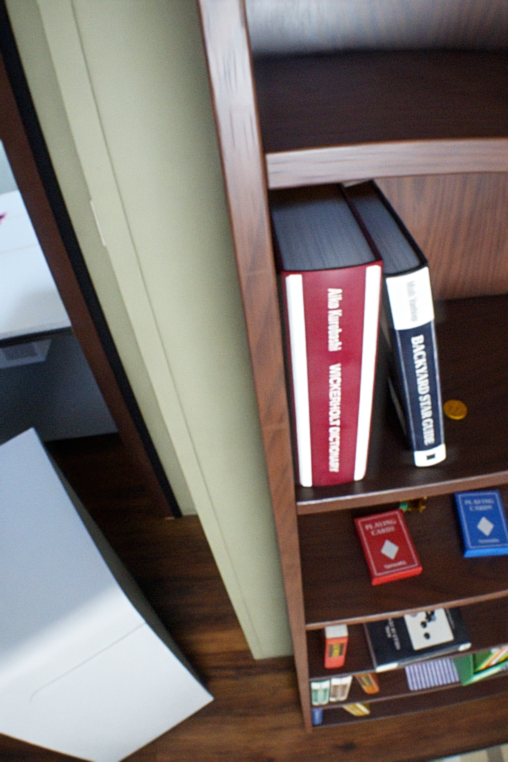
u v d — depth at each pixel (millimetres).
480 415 430
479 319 521
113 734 1097
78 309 1204
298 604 535
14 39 758
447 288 541
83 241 1092
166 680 1075
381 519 672
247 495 822
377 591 620
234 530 900
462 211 474
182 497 1828
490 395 445
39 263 1780
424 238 495
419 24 346
